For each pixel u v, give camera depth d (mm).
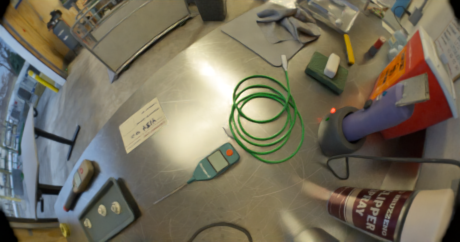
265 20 344
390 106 98
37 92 1942
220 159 239
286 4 402
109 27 1406
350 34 338
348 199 153
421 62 78
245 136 267
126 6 1375
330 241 126
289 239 191
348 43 300
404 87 84
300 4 396
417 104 110
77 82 1768
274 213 214
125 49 1406
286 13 319
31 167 340
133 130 293
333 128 205
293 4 401
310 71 284
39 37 1047
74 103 1592
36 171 326
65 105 1636
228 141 267
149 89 327
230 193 235
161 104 308
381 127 120
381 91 196
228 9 1786
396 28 383
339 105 266
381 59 297
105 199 238
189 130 281
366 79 279
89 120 1416
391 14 438
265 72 309
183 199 237
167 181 251
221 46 348
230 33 357
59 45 1752
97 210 227
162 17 1462
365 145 229
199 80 318
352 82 281
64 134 1416
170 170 258
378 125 122
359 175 211
